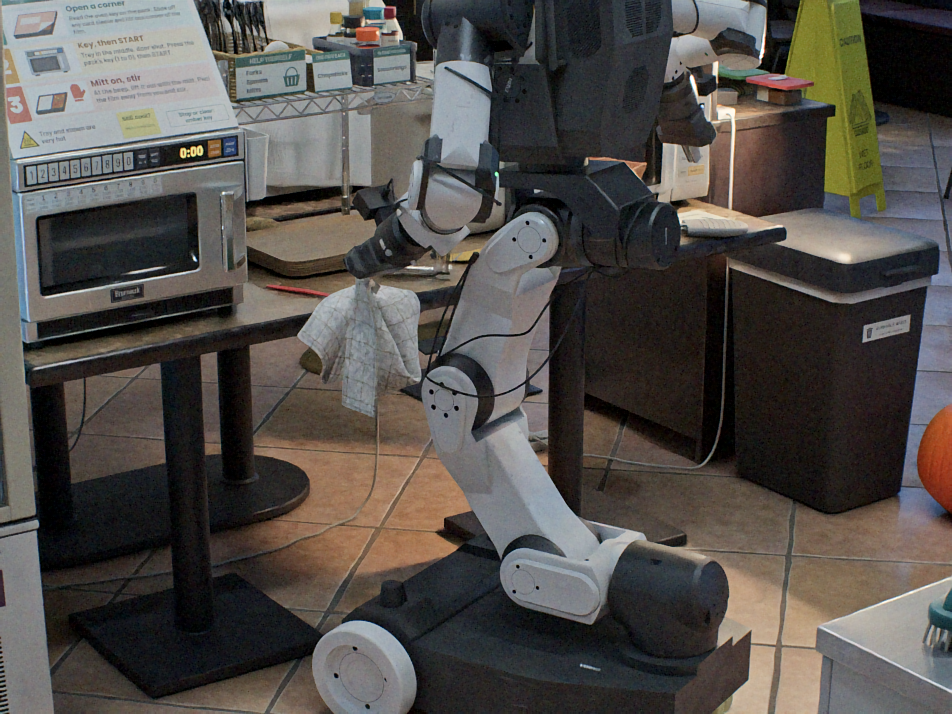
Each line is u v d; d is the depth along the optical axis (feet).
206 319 11.402
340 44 12.231
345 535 14.347
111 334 11.129
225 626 12.658
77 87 10.785
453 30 9.950
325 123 14.034
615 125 10.460
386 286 11.848
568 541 11.453
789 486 14.950
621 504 14.646
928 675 6.682
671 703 10.832
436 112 9.901
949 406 14.504
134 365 10.888
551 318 13.737
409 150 12.919
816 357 14.389
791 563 13.847
